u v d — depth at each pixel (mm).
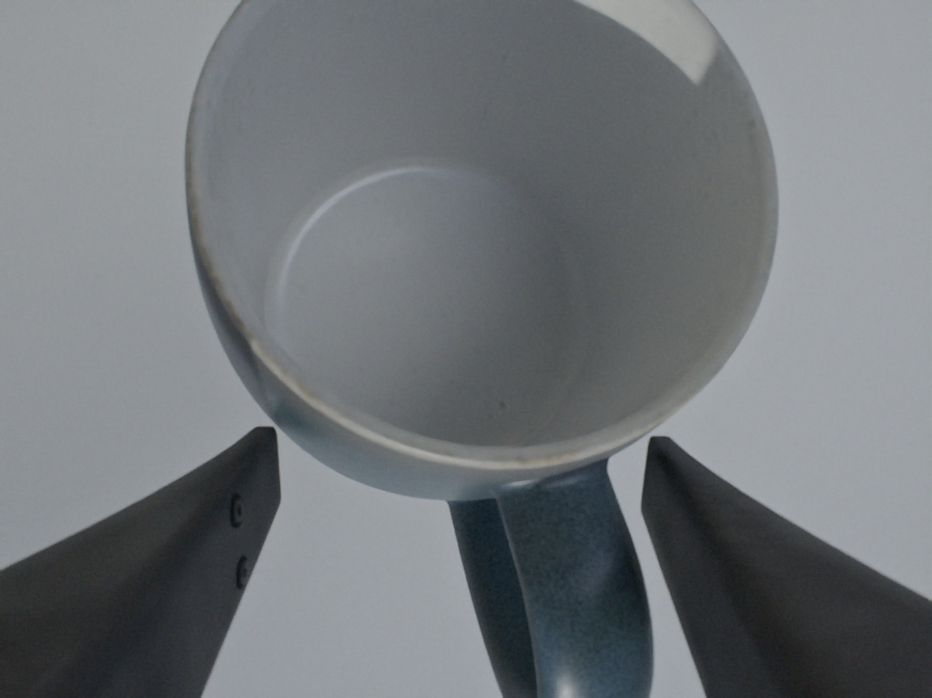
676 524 104
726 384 359
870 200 348
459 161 191
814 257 352
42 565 79
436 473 99
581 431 130
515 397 183
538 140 168
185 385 378
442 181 192
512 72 149
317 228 184
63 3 368
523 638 139
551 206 188
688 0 112
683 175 132
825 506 360
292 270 180
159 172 371
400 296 185
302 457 376
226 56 99
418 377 181
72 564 79
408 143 181
